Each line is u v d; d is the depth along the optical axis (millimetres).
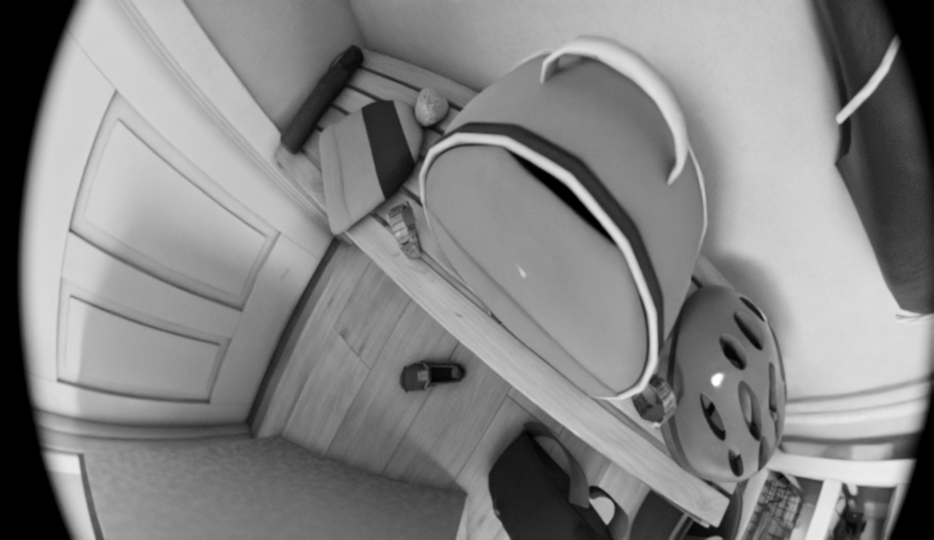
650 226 128
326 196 365
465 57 410
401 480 686
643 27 197
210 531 182
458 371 675
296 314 838
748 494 407
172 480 202
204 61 210
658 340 143
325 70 476
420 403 741
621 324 146
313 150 434
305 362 791
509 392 732
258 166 493
